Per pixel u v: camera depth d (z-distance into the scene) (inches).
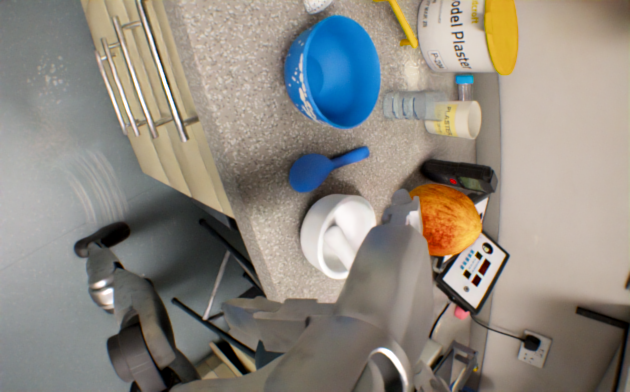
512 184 27.62
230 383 4.86
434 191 18.47
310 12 13.37
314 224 14.14
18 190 31.70
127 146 40.19
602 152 20.33
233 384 4.85
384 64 17.60
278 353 30.17
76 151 35.82
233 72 11.85
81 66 34.09
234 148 12.54
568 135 21.92
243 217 14.05
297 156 14.71
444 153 24.19
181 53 11.44
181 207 47.10
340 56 13.92
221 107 11.83
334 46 13.56
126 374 18.34
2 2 26.07
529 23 20.35
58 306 36.68
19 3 27.36
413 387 23.79
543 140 23.71
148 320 20.56
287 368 4.74
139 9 12.47
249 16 11.74
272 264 14.88
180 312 49.66
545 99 22.14
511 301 33.04
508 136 25.97
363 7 15.71
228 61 11.61
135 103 26.03
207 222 50.46
